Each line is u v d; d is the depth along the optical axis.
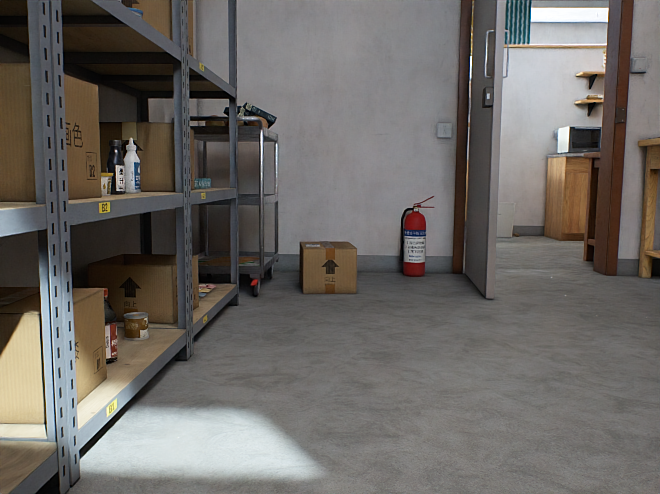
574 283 3.720
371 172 4.022
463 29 3.884
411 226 3.881
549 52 6.622
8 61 1.811
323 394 1.776
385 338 2.404
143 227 2.987
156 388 1.813
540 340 2.393
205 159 3.761
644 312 2.916
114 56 2.005
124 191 1.801
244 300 3.120
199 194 2.228
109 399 1.433
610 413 1.647
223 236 4.108
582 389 1.835
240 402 1.707
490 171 3.122
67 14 1.536
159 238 3.258
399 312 2.873
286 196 4.061
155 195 1.741
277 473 1.298
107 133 2.108
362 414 1.628
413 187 4.024
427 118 3.968
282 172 4.044
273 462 1.349
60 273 1.177
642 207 3.984
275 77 3.973
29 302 1.362
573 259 4.847
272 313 2.828
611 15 3.988
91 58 2.008
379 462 1.353
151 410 1.642
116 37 1.789
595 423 1.579
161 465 1.329
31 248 1.958
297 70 3.963
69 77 1.336
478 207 3.508
